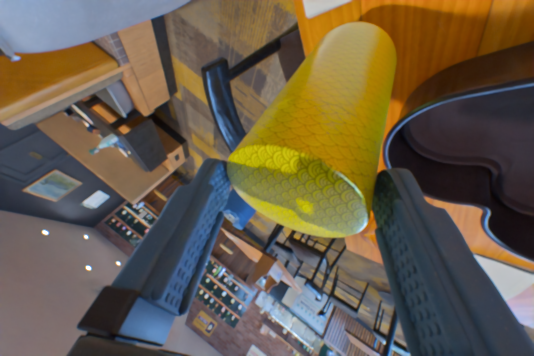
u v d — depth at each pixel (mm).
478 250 315
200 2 1109
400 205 75
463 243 62
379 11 183
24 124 1103
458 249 61
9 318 1860
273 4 897
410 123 237
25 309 2058
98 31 713
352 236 528
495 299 50
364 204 75
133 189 2829
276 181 88
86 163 2784
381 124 102
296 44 517
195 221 76
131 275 60
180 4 917
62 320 2266
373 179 85
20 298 2129
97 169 2795
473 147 217
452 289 53
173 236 70
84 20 638
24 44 596
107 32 759
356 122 85
